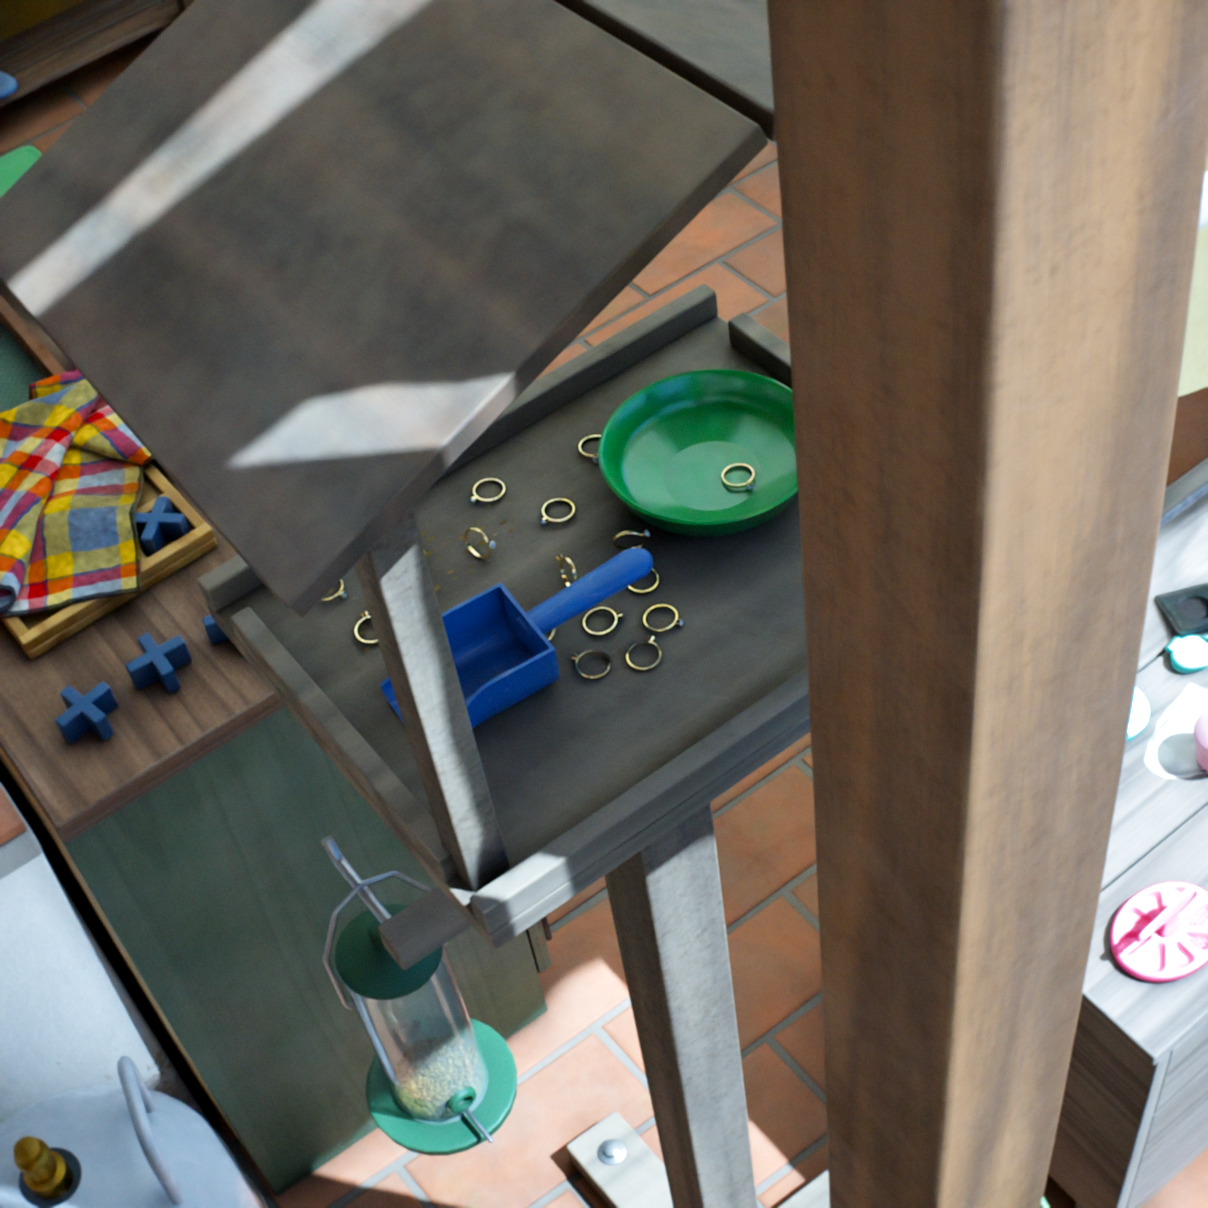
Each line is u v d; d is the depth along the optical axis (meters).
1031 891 0.660
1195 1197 1.939
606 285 0.695
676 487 1.123
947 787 0.589
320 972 1.872
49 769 1.555
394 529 0.770
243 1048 1.867
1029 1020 0.741
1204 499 1.992
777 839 2.315
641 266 0.700
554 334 0.694
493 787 1.002
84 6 3.708
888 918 0.687
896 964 0.704
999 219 0.418
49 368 1.851
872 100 0.430
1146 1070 1.619
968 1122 0.771
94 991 1.875
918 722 0.582
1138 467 0.525
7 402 1.865
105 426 1.770
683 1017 1.403
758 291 3.003
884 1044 0.761
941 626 0.538
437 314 0.721
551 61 0.756
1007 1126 0.809
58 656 1.638
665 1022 1.406
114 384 0.783
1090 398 0.487
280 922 1.785
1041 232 0.429
